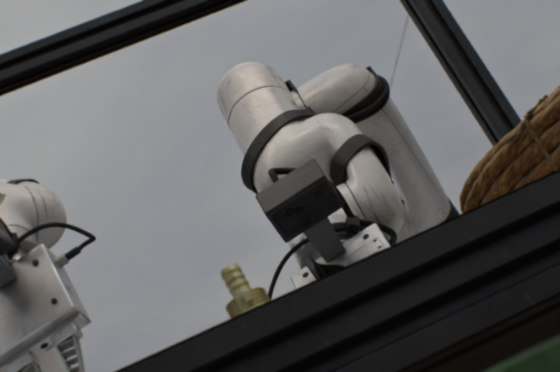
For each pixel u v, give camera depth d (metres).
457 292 0.800
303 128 1.410
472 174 1.146
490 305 0.789
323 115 1.420
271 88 1.469
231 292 0.875
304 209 1.244
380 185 1.344
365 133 1.568
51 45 1.850
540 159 1.084
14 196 1.379
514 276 0.811
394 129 1.562
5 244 1.267
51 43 1.849
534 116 1.095
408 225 1.621
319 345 0.771
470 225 0.801
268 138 1.415
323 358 0.779
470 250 0.806
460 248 0.794
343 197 1.295
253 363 0.764
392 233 1.320
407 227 1.621
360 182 1.347
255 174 1.417
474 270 0.799
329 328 0.776
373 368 0.767
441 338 0.778
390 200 1.340
